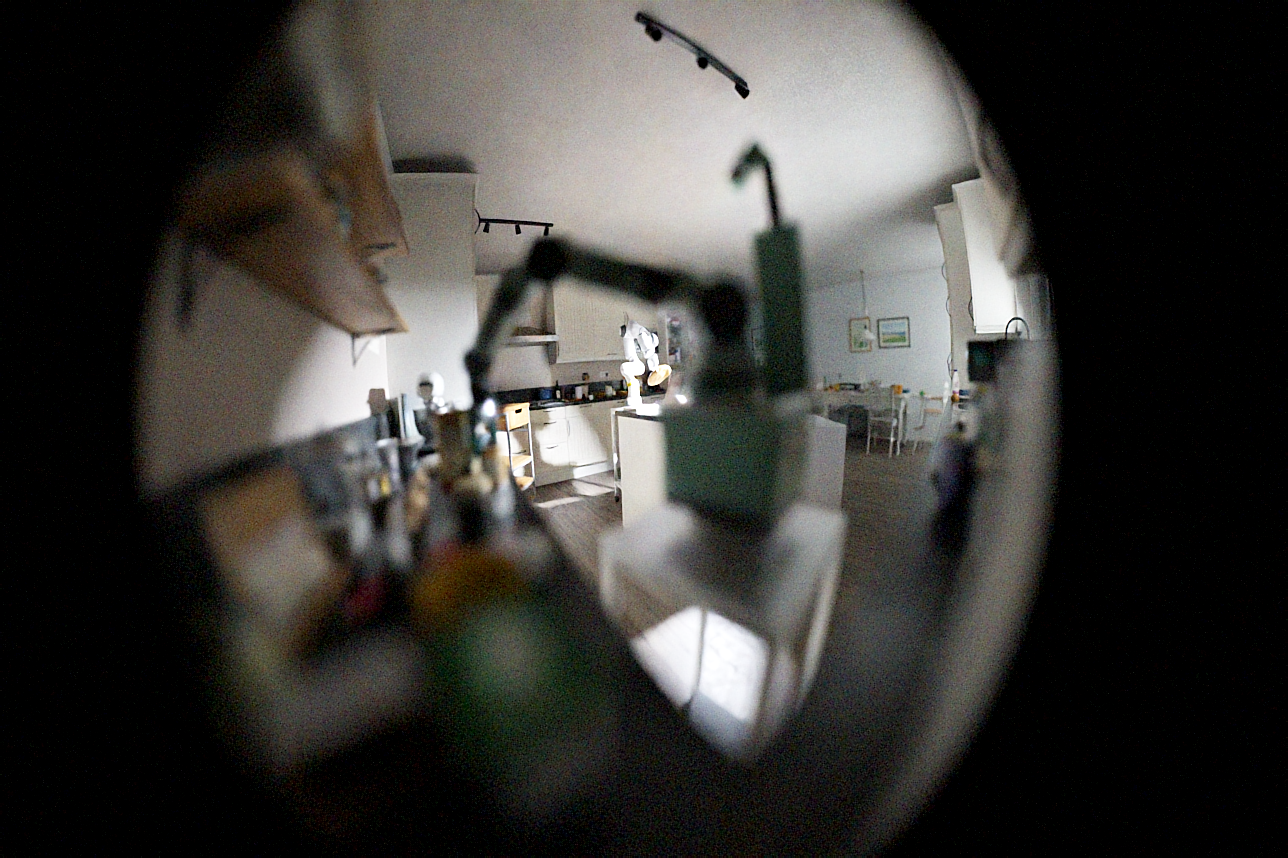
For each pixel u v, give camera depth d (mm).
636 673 258
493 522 627
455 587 342
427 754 148
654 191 2340
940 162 1135
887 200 1856
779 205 487
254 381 387
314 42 89
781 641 308
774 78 1074
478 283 3580
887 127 1103
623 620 335
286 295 495
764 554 479
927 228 2046
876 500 2257
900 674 163
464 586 351
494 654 163
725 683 1066
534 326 4325
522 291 628
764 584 404
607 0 779
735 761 158
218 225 202
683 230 3102
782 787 128
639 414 2253
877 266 3485
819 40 770
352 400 986
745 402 448
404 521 587
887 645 198
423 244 1625
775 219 496
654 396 4624
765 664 326
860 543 1741
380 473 766
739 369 508
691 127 1560
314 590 321
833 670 202
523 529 591
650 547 564
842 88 984
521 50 985
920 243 2415
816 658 559
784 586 388
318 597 297
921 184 1459
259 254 313
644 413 2248
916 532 344
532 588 406
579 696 135
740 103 1304
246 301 350
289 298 517
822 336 5248
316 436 640
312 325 654
